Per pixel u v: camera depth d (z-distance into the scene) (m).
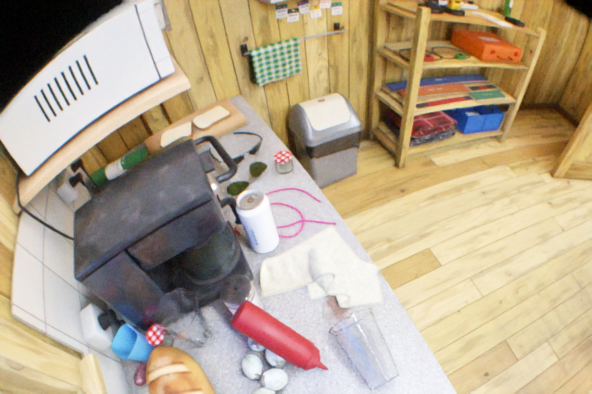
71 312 0.572
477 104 1.548
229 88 1.206
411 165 1.944
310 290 0.768
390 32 1.165
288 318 0.759
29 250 0.436
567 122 2.179
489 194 1.902
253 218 0.655
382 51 1.226
